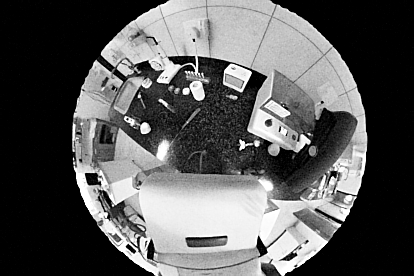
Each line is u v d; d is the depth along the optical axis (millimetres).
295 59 120
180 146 304
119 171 611
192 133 308
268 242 1020
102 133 741
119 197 433
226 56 248
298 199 294
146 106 313
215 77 327
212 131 310
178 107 314
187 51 245
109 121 925
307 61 91
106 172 377
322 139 109
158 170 779
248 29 98
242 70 242
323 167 105
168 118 310
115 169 567
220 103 318
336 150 68
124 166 777
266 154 309
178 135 307
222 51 226
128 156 1131
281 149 311
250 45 161
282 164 307
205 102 317
